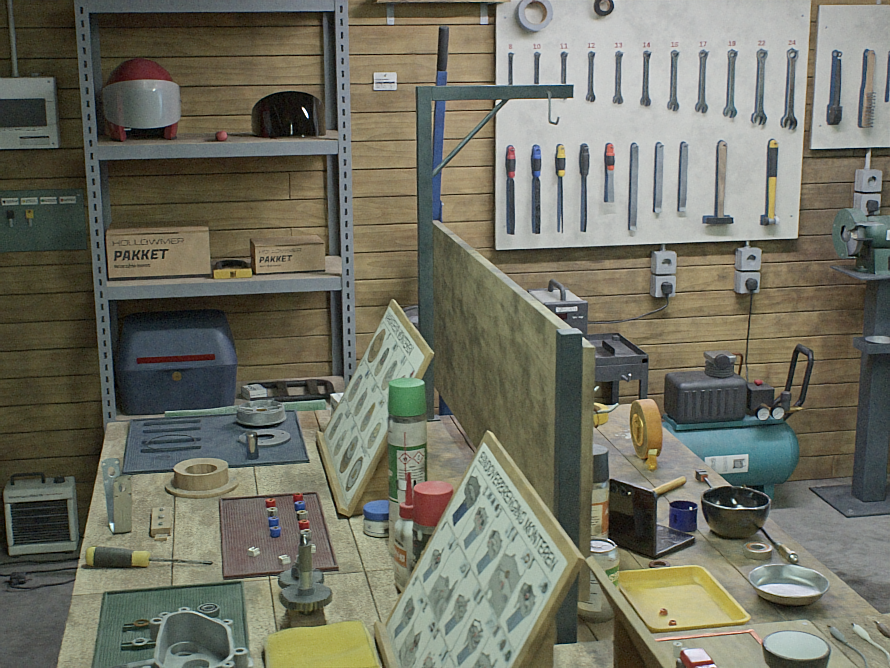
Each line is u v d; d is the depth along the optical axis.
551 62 4.427
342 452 2.498
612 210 4.587
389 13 4.333
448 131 4.463
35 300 4.338
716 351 4.660
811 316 4.875
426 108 2.788
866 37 4.614
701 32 4.500
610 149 4.507
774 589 2.046
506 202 4.510
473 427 2.518
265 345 4.517
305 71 4.330
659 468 2.631
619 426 2.903
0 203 4.231
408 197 4.492
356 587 2.017
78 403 4.444
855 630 1.853
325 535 2.216
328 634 1.793
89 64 3.815
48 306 4.350
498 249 4.543
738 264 4.737
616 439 2.814
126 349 4.074
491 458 1.752
